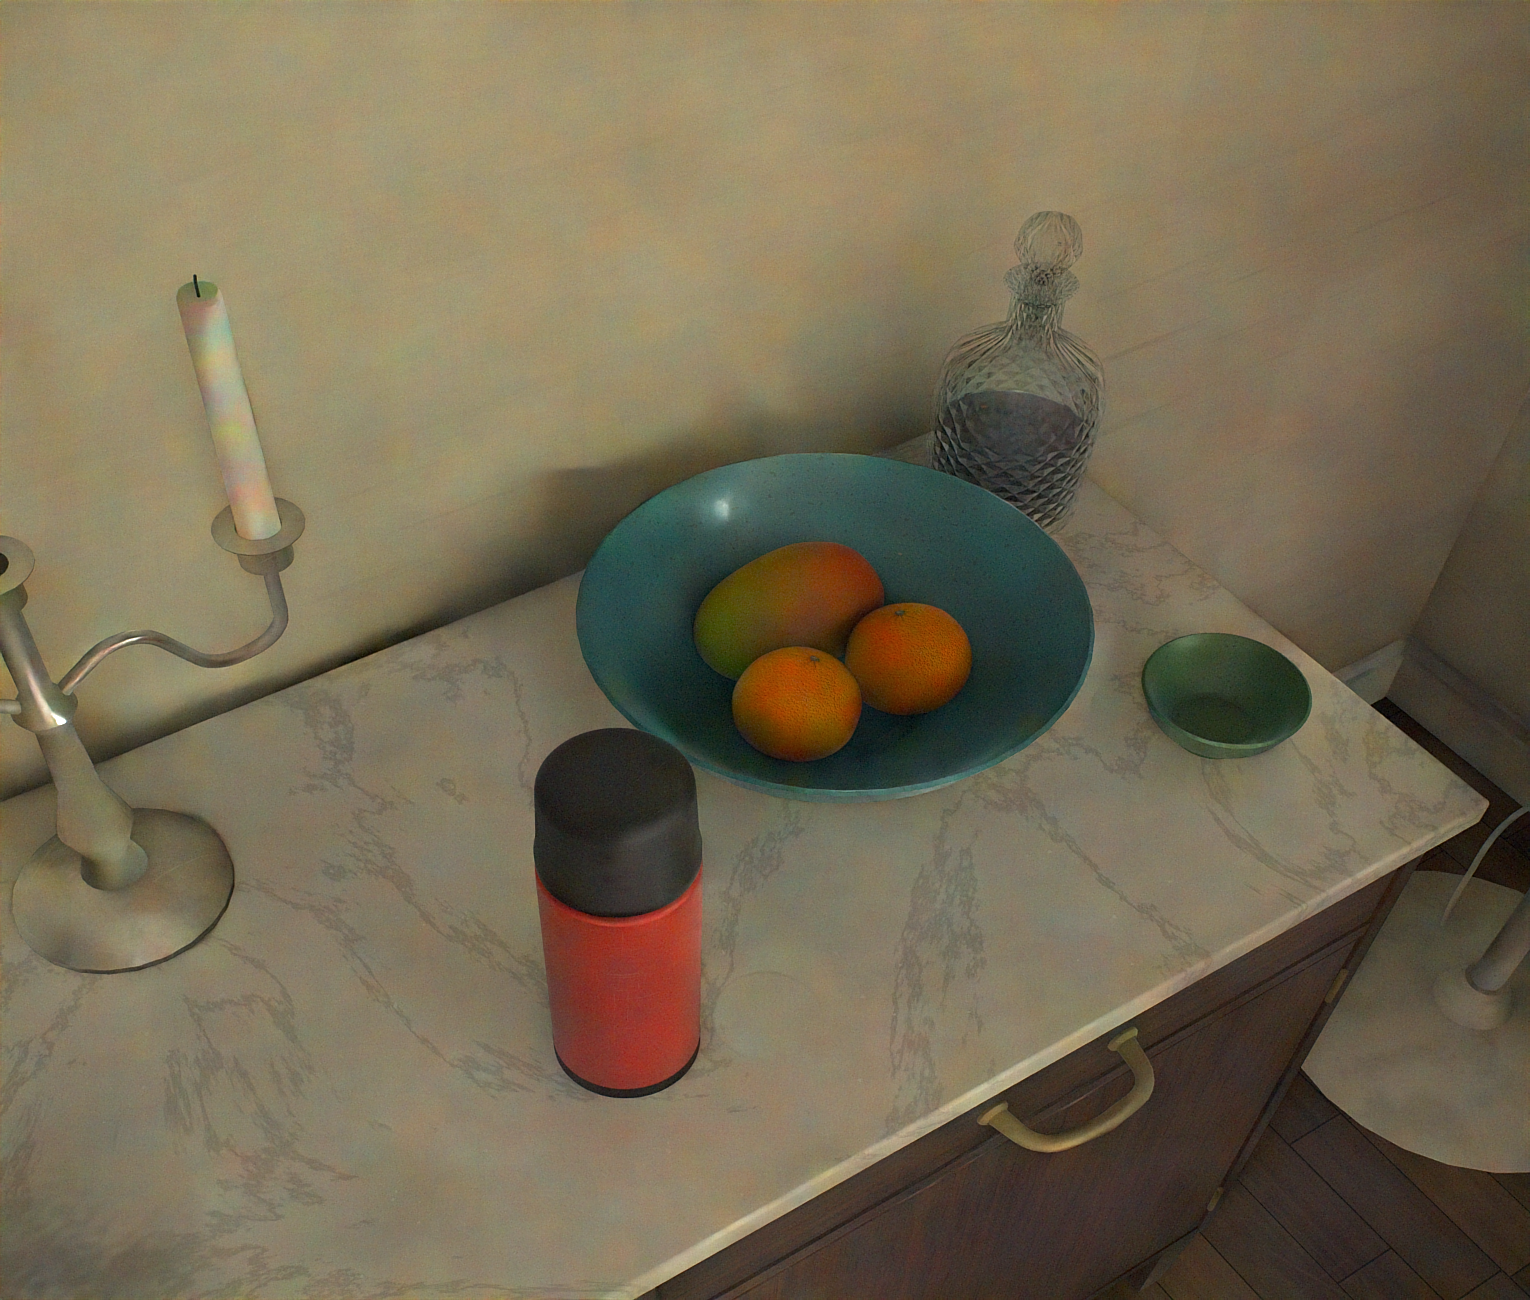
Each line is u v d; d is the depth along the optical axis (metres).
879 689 1.152
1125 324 1.470
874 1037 1.041
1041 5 1.168
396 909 1.092
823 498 1.248
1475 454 2.007
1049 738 1.191
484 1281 0.941
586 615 1.138
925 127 1.190
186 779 1.154
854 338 1.302
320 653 1.234
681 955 0.913
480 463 1.188
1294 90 1.373
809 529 1.252
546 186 1.058
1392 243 1.603
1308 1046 1.421
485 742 1.179
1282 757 1.185
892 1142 1.003
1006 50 1.180
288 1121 0.999
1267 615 2.013
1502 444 2.026
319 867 1.112
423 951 1.073
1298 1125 1.941
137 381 1.001
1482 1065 1.948
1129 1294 1.814
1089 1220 1.443
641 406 1.232
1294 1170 1.907
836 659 1.144
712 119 1.089
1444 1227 1.868
